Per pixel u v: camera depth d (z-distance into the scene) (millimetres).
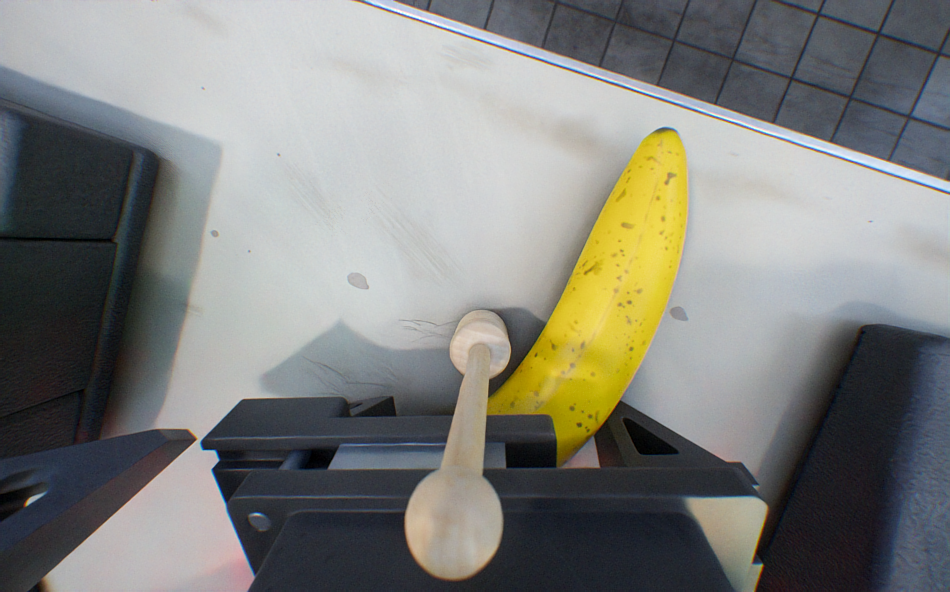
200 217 152
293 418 100
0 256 108
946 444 114
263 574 67
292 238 152
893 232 141
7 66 148
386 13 139
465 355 127
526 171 144
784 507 147
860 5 939
